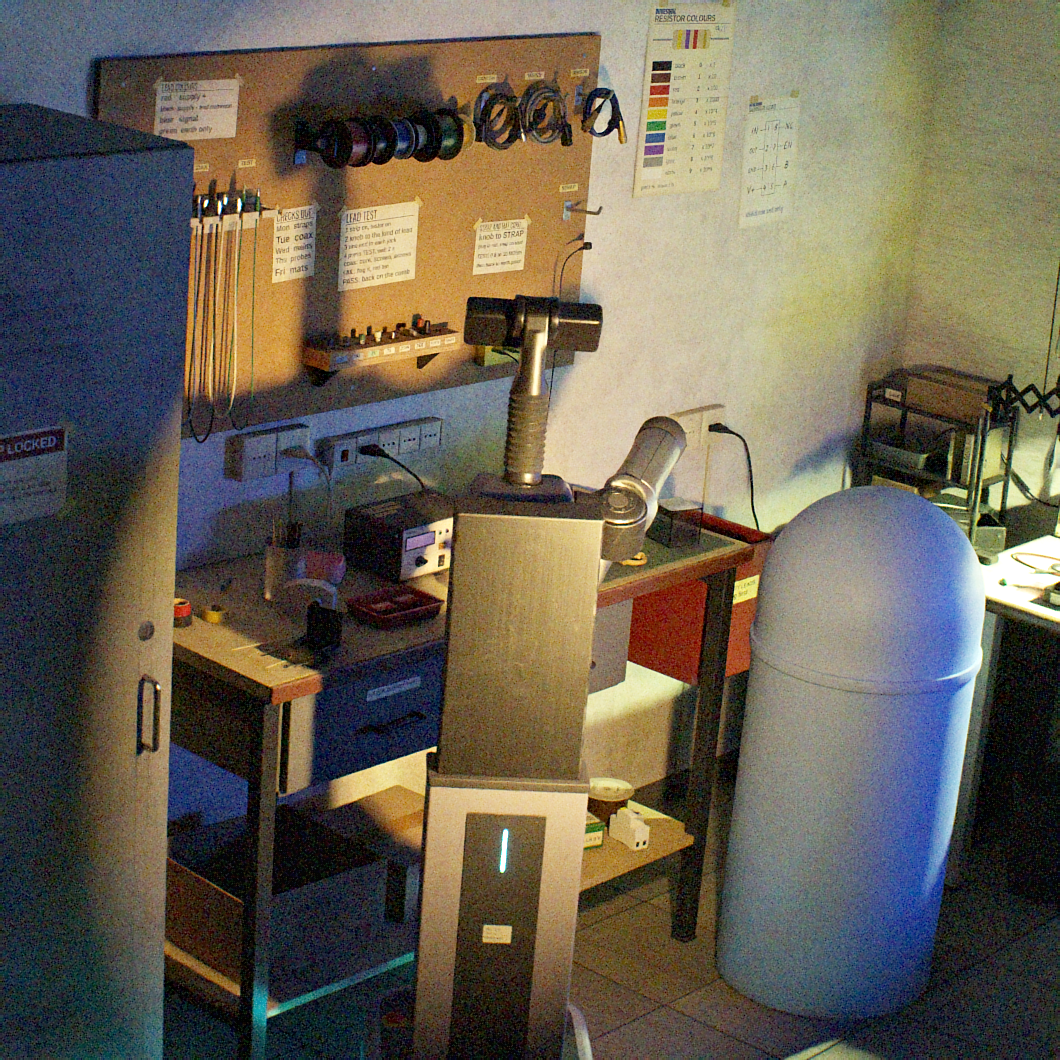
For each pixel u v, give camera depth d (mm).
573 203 5181
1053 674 6014
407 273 4851
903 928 4868
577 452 5385
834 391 6084
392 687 4292
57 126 3873
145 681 3941
